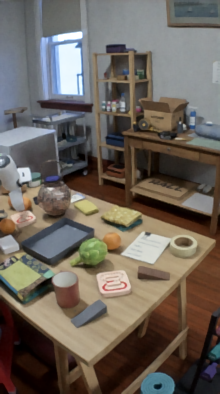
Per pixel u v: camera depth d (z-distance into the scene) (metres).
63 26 3.641
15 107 4.417
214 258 2.368
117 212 1.468
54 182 1.435
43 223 1.467
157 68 3.047
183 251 1.177
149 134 2.793
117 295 1.020
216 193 2.504
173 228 1.383
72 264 1.160
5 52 3.990
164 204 3.217
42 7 3.740
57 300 0.973
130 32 3.069
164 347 1.646
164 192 2.984
